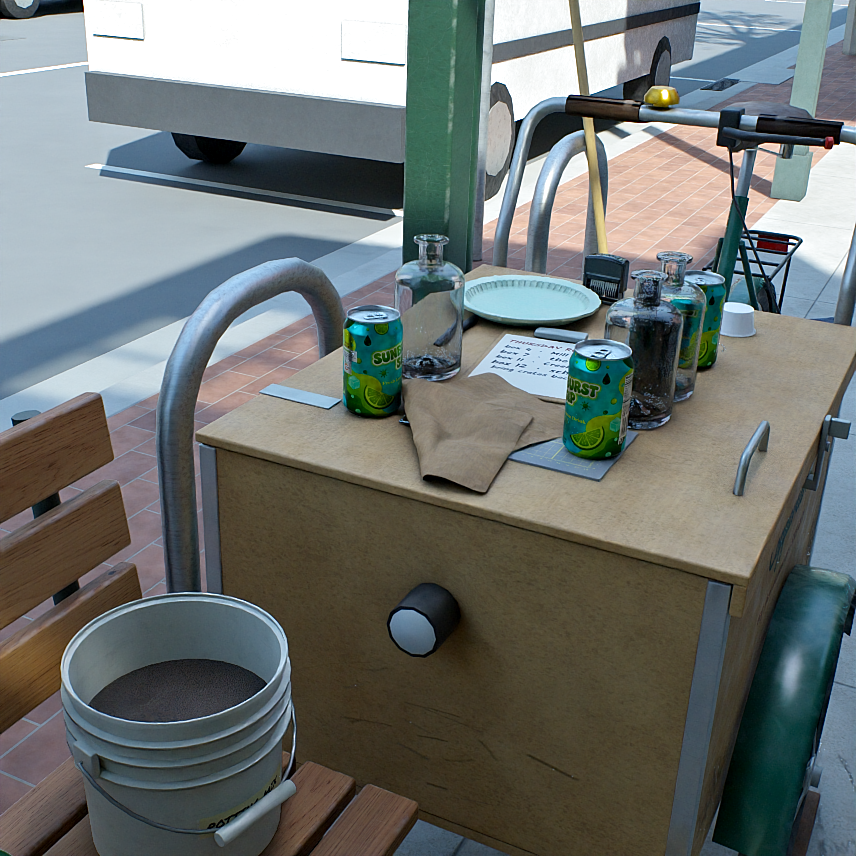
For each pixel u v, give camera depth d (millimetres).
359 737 1307
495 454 1191
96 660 1093
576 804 1197
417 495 1138
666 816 1150
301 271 1629
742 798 1296
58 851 1080
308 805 1146
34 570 1089
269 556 1268
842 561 2525
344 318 1770
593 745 1159
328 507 1204
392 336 1256
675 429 1291
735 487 1149
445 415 1265
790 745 1291
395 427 1271
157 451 1470
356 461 1191
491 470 1164
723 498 1142
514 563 1122
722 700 1157
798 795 1283
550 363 1454
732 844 1300
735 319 1578
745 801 1295
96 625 1088
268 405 1316
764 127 1693
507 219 1843
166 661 1152
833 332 1613
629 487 1157
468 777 1253
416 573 1182
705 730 1089
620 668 1110
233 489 1256
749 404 1365
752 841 1291
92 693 1095
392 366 1271
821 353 1533
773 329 1617
